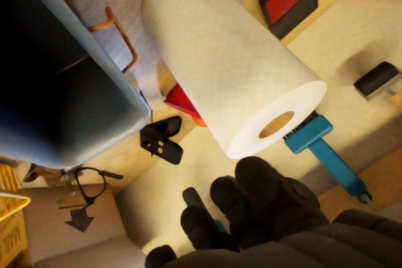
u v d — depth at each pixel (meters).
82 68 0.313
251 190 0.079
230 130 0.210
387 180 0.406
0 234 0.502
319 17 0.532
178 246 0.630
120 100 0.286
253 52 0.211
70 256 0.459
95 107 0.288
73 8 0.269
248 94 0.198
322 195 0.454
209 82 0.225
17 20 0.248
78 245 0.490
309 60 0.528
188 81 0.253
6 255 0.472
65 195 0.543
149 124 0.527
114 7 0.290
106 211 0.594
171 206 0.664
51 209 0.499
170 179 0.682
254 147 0.269
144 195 0.725
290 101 0.206
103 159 0.554
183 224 0.098
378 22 0.469
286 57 0.210
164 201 0.680
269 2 0.397
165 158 0.563
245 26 0.230
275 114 0.214
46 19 0.260
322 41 0.520
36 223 0.461
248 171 0.080
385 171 0.410
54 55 0.297
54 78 0.317
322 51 0.517
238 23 0.232
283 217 0.069
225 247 0.091
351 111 0.469
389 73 0.388
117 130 0.277
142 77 0.407
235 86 0.206
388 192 0.403
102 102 0.290
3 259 0.477
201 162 0.635
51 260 0.434
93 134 0.277
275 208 0.074
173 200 0.664
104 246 0.520
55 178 0.470
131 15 0.309
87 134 0.278
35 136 0.236
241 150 0.252
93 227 0.541
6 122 0.208
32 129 0.236
